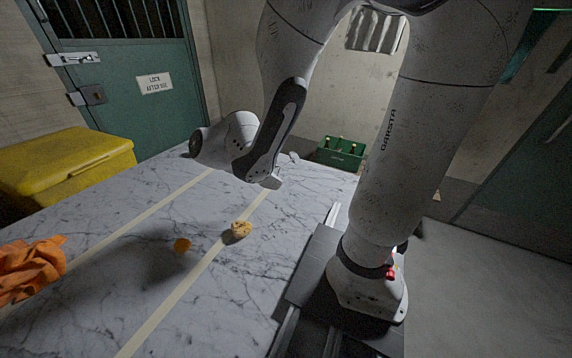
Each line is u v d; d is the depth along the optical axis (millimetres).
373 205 286
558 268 1596
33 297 522
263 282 584
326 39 299
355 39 1212
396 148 284
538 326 1258
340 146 1933
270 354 433
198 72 2052
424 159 269
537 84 1201
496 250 1703
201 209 800
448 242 1744
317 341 479
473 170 1586
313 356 457
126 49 1464
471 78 215
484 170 1553
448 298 1366
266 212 806
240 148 415
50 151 975
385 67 1494
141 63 1577
